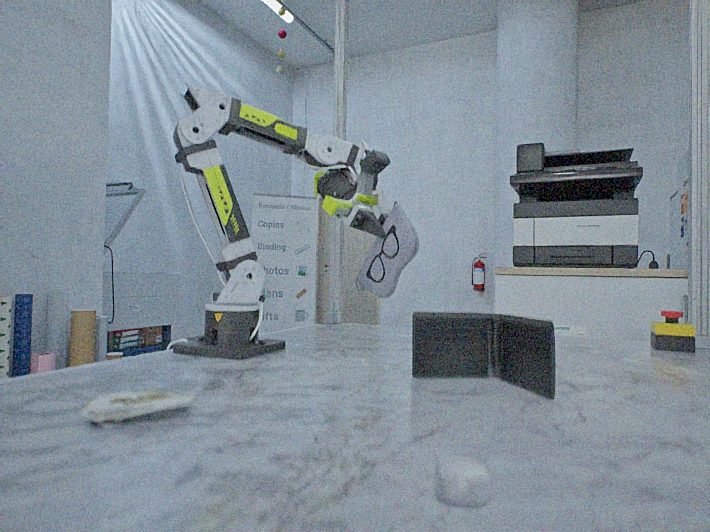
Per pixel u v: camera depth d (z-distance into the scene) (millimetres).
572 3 5403
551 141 5276
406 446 397
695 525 278
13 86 1750
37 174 1829
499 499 305
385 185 7052
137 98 5090
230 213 836
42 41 1842
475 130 6516
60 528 260
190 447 385
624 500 307
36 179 1826
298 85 7754
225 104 833
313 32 6453
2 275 1722
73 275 1961
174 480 323
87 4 2007
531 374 599
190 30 5762
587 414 503
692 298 1063
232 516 277
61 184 1913
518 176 1777
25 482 315
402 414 489
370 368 729
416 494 310
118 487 311
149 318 2508
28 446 380
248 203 6778
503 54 5621
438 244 6684
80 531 258
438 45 6776
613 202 1673
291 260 4513
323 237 7623
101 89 2068
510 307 1732
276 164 7383
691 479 342
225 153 6338
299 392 571
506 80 5556
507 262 5458
